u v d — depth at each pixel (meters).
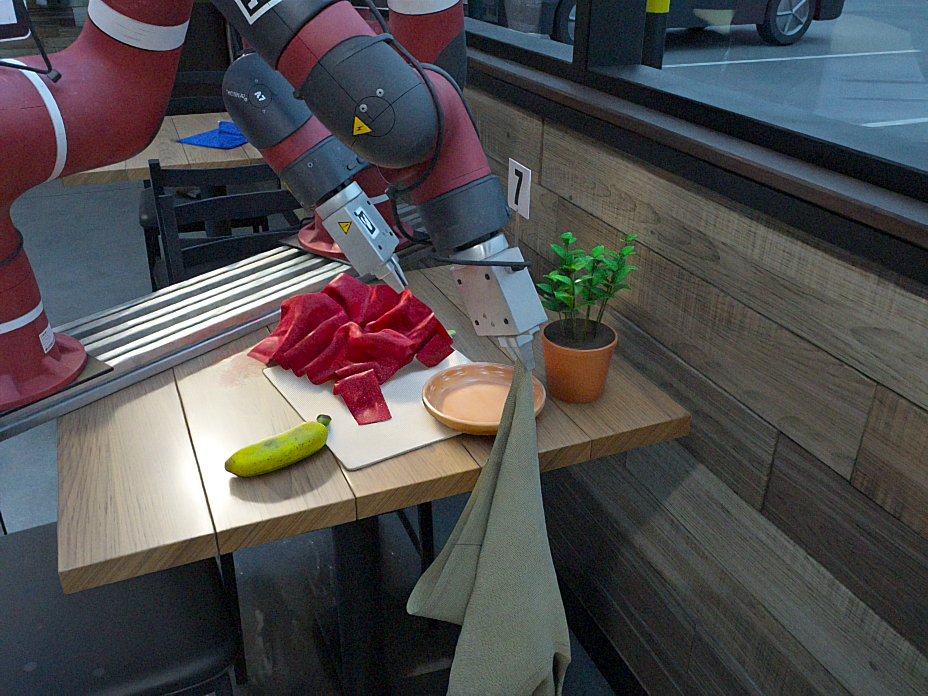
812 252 0.962
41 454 2.318
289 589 1.866
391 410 1.098
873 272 0.888
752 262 1.059
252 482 0.963
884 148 0.940
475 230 0.815
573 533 1.676
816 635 1.063
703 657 1.309
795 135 1.010
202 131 2.490
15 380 1.033
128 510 0.916
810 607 1.064
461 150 0.801
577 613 1.721
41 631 1.144
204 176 1.879
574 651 1.716
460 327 1.328
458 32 1.210
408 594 1.855
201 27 4.790
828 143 0.967
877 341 0.898
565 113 1.387
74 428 1.059
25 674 1.080
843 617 1.013
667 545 1.357
